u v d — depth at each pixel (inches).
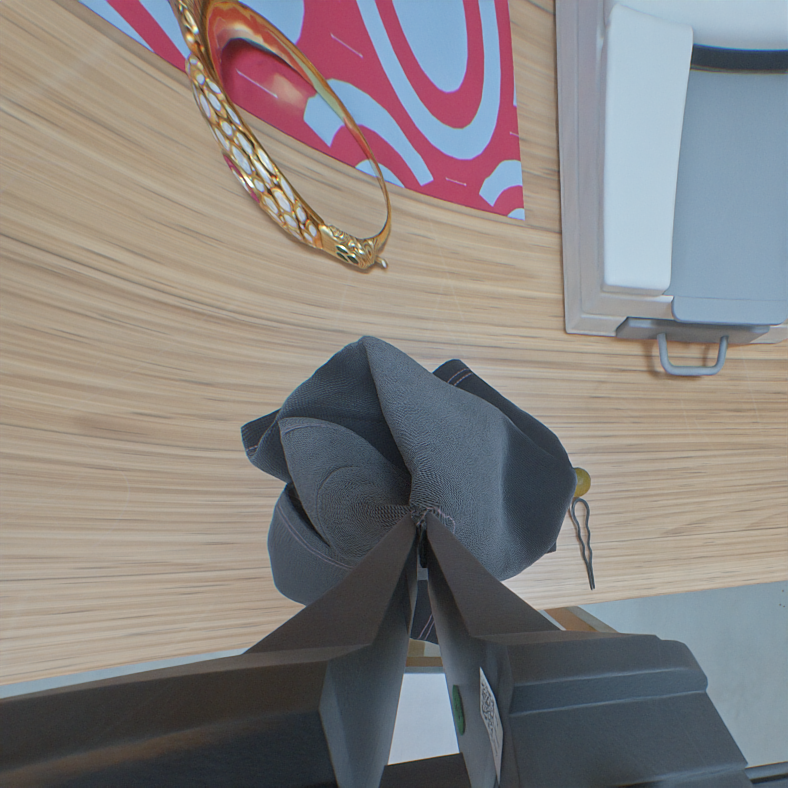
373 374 10.18
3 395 11.25
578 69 11.86
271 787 1.98
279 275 11.93
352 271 12.31
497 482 9.53
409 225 12.57
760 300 12.86
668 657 2.28
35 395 11.31
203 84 10.62
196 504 12.04
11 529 11.51
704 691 2.45
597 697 2.22
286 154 11.85
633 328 13.45
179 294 11.56
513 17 12.96
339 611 2.95
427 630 14.19
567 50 12.37
